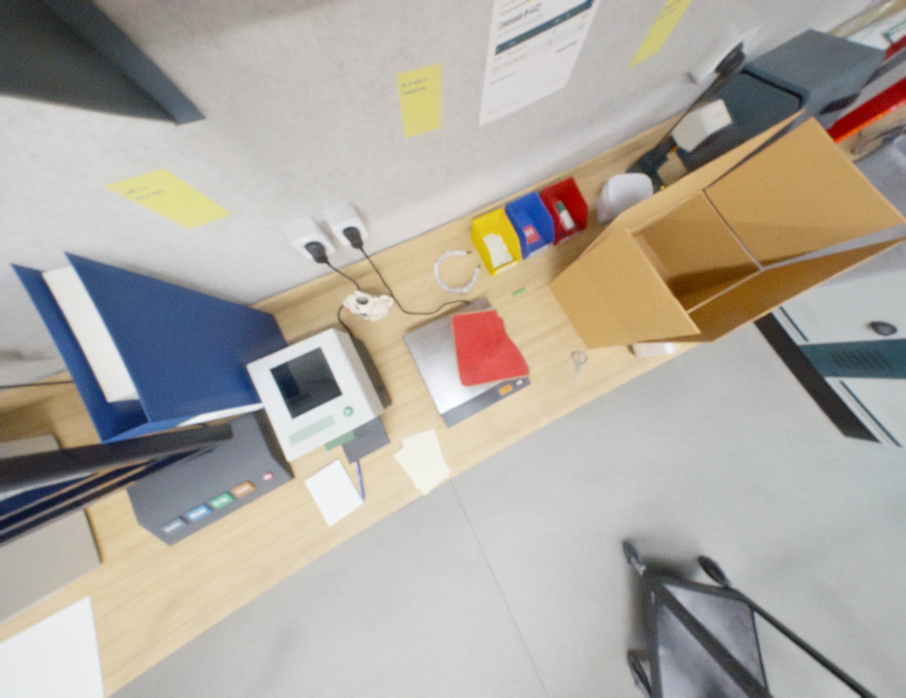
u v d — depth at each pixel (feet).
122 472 1.122
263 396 1.478
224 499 1.820
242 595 1.855
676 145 2.142
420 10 0.919
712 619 4.212
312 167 1.201
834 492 5.237
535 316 2.248
